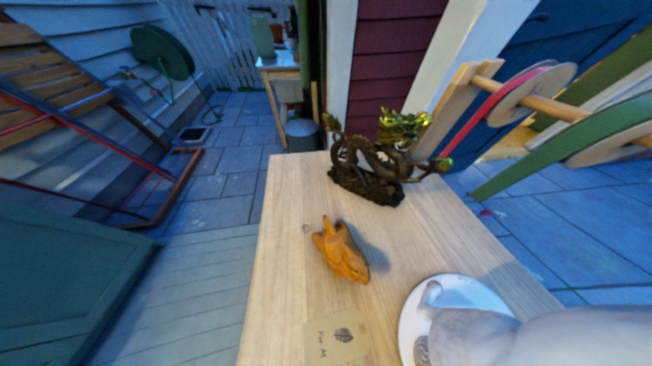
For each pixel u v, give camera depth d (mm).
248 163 1585
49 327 662
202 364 740
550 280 973
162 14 1988
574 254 1071
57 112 945
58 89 985
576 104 1727
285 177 393
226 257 1011
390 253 277
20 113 869
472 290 237
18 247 622
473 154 1323
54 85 978
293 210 332
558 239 1128
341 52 723
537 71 199
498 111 223
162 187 1372
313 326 216
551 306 241
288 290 241
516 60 759
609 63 1592
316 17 847
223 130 1961
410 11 676
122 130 1361
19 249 623
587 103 1440
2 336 596
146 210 1230
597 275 1005
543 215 1242
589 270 1019
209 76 2522
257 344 206
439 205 344
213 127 2005
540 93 213
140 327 823
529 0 337
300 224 311
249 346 206
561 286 959
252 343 207
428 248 284
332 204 342
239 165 1564
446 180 1462
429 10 686
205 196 1317
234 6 2054
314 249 280
